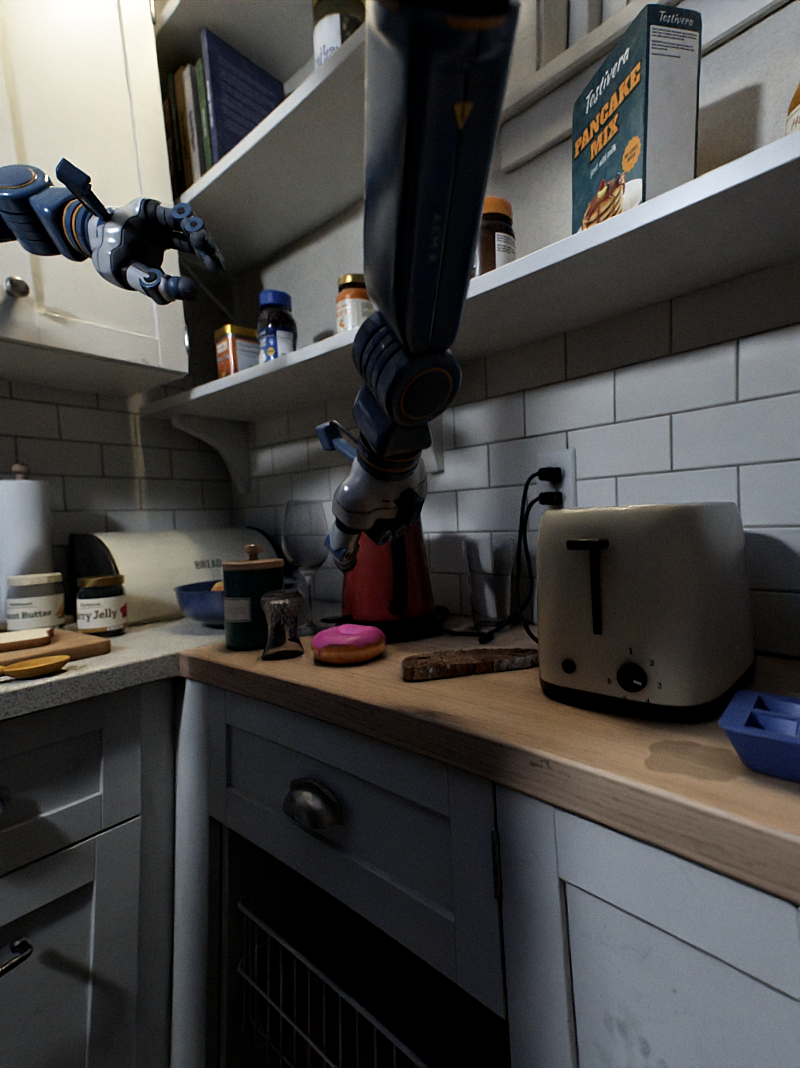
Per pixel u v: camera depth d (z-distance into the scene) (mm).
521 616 818
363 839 635
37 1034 807
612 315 844
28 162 1056
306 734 689
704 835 377
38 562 1198
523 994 491
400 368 411
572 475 898
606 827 433
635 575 515
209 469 1581
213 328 1614
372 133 332
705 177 558
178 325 1214
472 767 502
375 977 840
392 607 835
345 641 735
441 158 316
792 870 348
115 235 674
